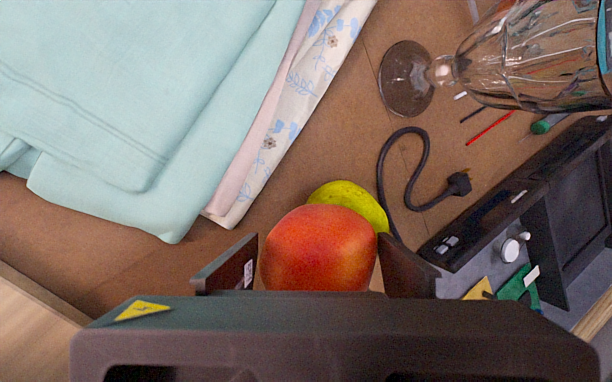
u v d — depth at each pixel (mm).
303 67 259
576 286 463
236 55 216
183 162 216
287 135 257
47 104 179
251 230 266
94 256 221
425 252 333
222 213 238
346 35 259
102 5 179
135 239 230
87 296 223
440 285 359
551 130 421
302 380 59
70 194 198
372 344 58
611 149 405
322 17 247
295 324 63
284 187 273
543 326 60
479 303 72
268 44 222
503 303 71
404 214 334
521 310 67
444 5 319
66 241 213
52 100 180
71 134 187
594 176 422
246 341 60
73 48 178
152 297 78
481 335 57
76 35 177
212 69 208
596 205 434
